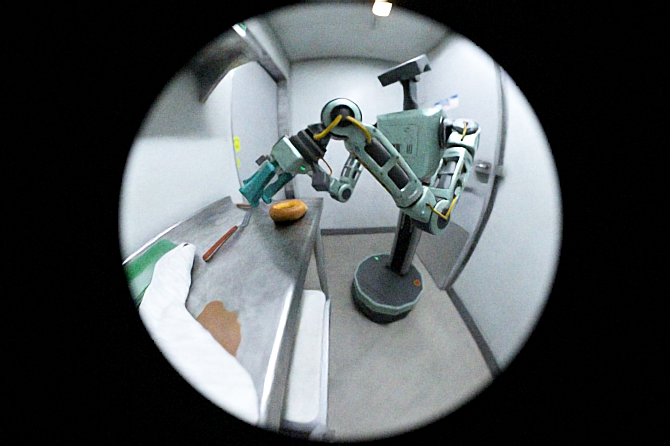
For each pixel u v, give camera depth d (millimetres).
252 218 344
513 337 220
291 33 462
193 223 296
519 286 298
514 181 357
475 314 548
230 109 405
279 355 80
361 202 1678
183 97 163
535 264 233
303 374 270
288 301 133
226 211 413
